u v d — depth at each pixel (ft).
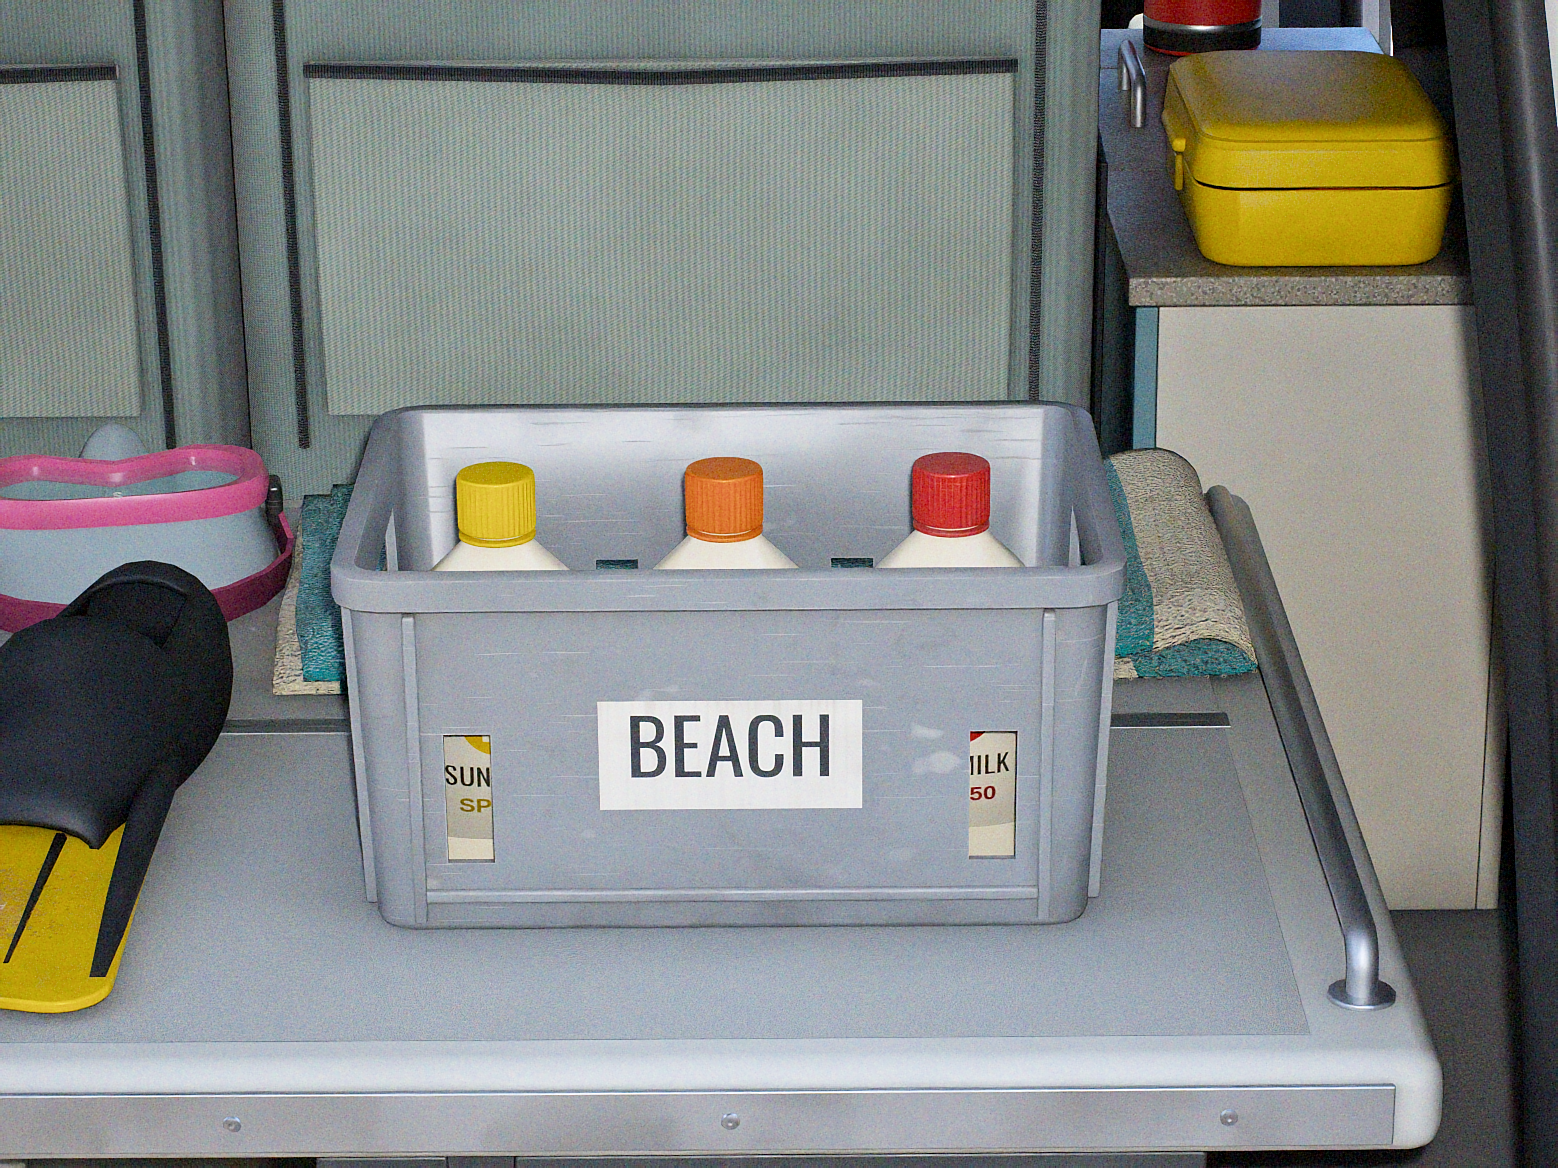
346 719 5.816
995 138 6.699
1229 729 5.760
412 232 6.769
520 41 6.651
